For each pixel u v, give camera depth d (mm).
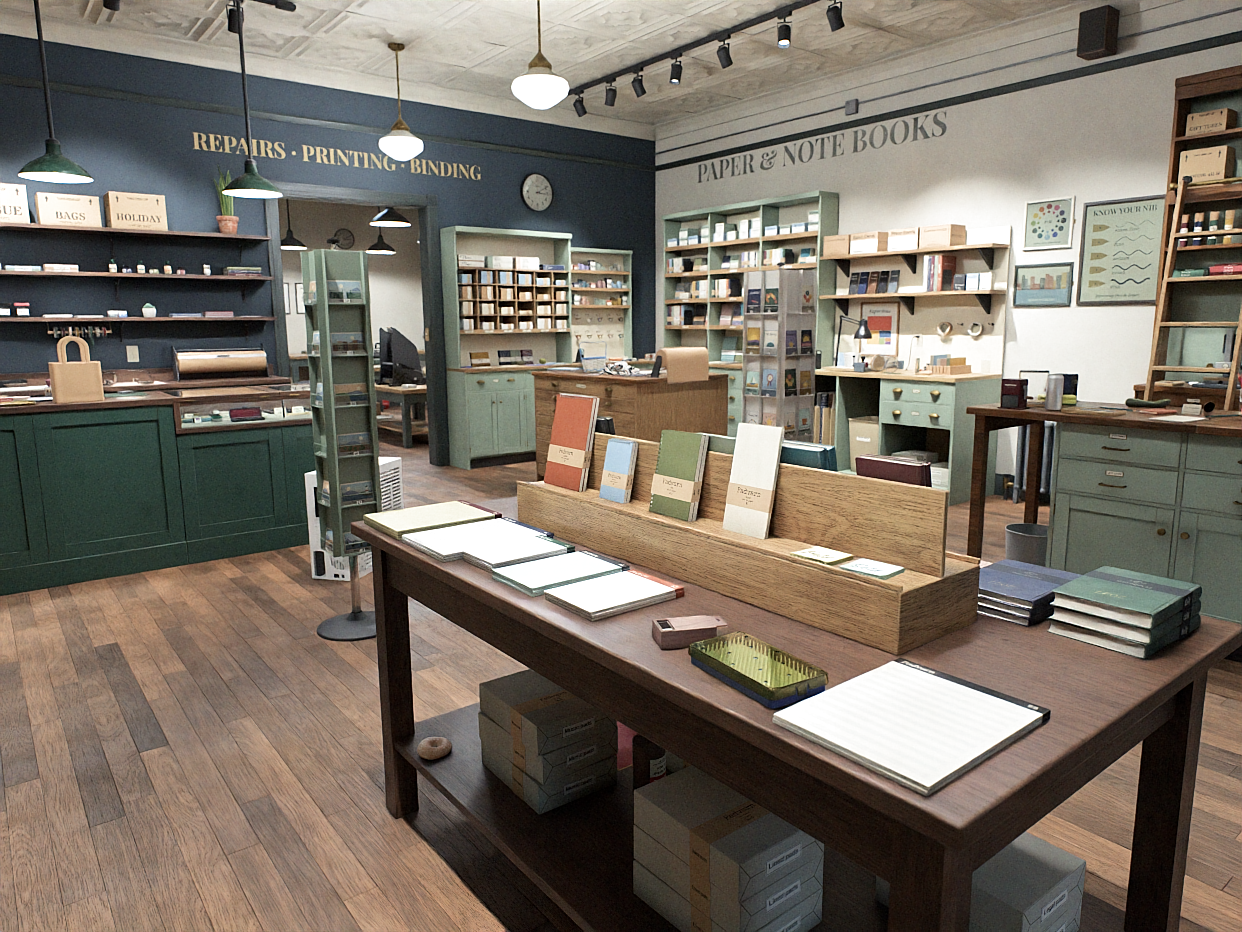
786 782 1087
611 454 1905
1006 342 6048
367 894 1924
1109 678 1173
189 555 4580
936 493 1297
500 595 1553
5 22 5343
